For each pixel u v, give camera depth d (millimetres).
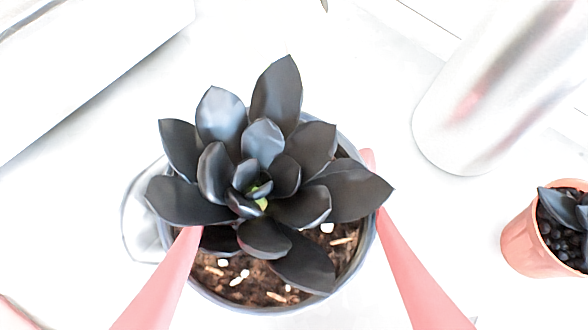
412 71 334
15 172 275
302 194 193
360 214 186
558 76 194
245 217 181
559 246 234
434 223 286
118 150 287
